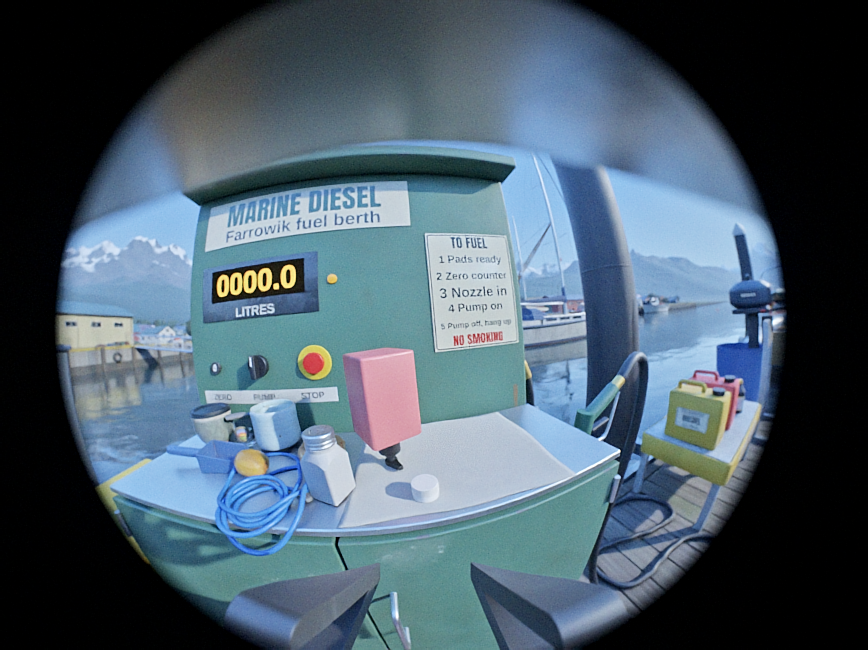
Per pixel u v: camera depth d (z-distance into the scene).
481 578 0.060
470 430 0.397
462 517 0.191
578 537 0.214
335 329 0.426
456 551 0.183
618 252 1.130
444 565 0.181
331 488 0.207
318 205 0.420
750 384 0.677
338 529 0.173
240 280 0.390
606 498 0.221
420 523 0.185
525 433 0.350
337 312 0.427
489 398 0.473
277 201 0.405
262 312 0.400
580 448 0.267
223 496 0.187
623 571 0.398
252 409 0.333
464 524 0.191
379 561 0.170
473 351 0.468
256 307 0.398
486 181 0.483
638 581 0.317
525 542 0.198
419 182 0.457
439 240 0.459
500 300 0.478
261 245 0.402
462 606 0.184
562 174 1.335
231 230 0.387
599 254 1.208
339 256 0.429
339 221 0.427
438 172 0.461
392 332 0.443
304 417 0.412
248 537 0.137
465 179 0.474
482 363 0.471
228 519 0.153
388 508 0.208
